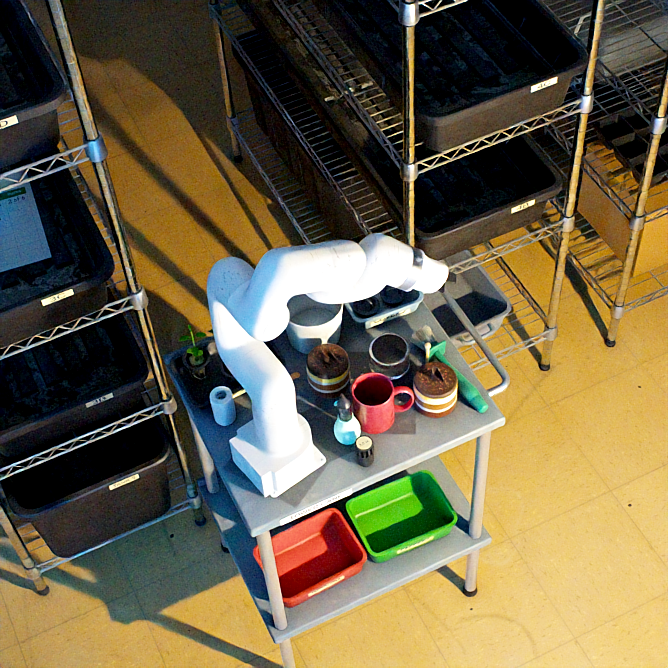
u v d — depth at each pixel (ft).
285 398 7.008
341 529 9.123
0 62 7.269
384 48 9.007
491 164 9.977
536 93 8.247
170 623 9.895
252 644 9.745
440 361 8.013
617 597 9.816
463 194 9.788
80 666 9.712
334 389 7.900
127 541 10.378
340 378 7.837
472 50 8.897
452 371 7.752
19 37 6.963
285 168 12.158
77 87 6.535
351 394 7.993
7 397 8.975
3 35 7.461
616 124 10.524
